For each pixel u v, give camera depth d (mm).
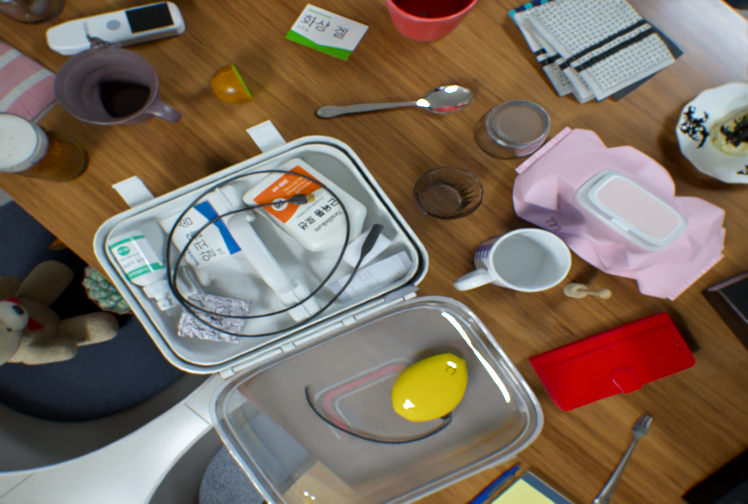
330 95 751
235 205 676
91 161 744
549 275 679
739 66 755
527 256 728
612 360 707
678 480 716
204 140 746
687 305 732
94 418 962
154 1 759
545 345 728
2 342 764
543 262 723
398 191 742
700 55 756
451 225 739
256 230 697
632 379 703
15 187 741
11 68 744
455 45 756
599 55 733
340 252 659
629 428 721
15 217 980
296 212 657
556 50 738
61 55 754
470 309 731
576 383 705
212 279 693
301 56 754
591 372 706
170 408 882
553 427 721
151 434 1442
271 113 749
